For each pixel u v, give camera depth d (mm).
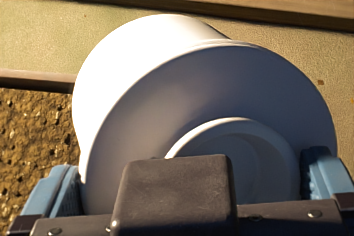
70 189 237
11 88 615
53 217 213
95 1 648
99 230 189
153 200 160
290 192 246
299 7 550
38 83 579
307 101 257
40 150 564
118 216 155
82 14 648
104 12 640
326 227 180
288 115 257
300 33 581
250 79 248
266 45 587
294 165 244
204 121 247
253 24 598
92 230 190
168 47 267
